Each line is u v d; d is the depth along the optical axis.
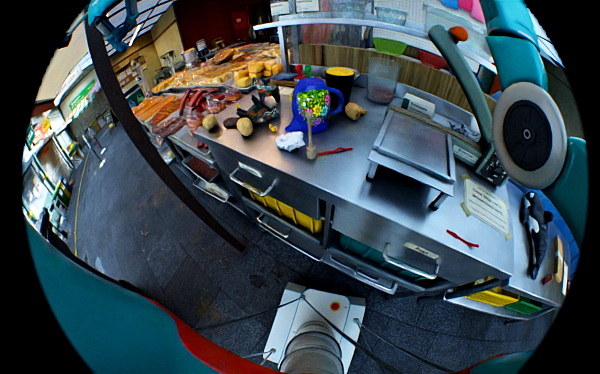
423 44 0.925
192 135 0.825
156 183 1.558
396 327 0.714
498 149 0.090
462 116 0.445
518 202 0.344
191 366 0.053
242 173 0.514
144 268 0.959
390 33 1.019
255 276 0.988
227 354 0.083
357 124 0.450
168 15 2.090
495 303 0.391
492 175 0.273
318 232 0.685
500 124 0.081
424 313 0.727
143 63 3.375
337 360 0.248
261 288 0.940
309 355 0.246
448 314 0.671
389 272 0.581
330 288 0.923
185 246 1.111
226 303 0.870
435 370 0.425
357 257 0.634
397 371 0.082
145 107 1.494
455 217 0.261
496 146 0.092
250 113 0.446
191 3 2.122
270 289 0.936
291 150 0.390
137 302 0.064
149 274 0.934
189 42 2.938
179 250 1.088
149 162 0.397
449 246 0.231
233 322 0.193
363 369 0.573
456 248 0.225
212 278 0.970
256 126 0.474
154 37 2.978
